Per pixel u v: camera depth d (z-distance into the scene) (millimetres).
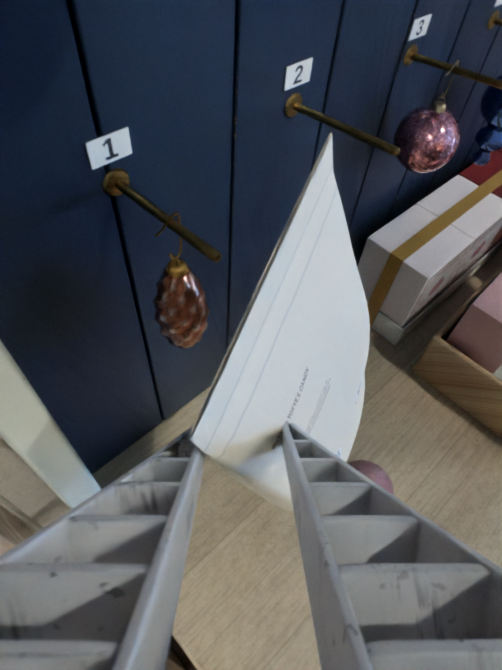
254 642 400
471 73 364
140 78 232
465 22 425
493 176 634
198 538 448
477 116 604
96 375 370
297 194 411
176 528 82
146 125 253
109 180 256
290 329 149
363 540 84
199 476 124
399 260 523
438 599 68
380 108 416
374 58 361
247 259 421
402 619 68
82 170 242
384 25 343
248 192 358
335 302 171
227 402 126
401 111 448
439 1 374
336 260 171
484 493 493
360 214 538
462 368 516
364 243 608
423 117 400
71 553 83
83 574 67
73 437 405
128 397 429
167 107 255
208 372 520
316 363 164
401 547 84
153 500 99
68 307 299
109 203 269
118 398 417
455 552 75
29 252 252
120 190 257
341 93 360
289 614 415
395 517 85
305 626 410
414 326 614
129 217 287
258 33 266
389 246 534
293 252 145
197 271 377
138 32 216
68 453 246
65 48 198
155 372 435
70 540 83
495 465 513
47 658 51
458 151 638
